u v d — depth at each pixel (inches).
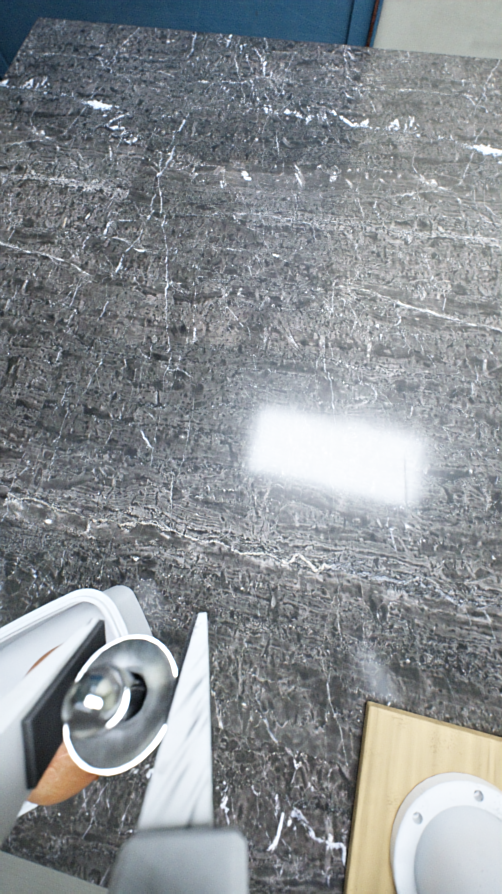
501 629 11.07
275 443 12.99
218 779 10.36
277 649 11.20
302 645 11.19
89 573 12.06
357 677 10.89
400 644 11.08
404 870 9.01
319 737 10.53
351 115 17.22
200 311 14.64
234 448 13.01
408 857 9.07
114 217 16.17
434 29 20.83
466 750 9.94
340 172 16.29
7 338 14.70
